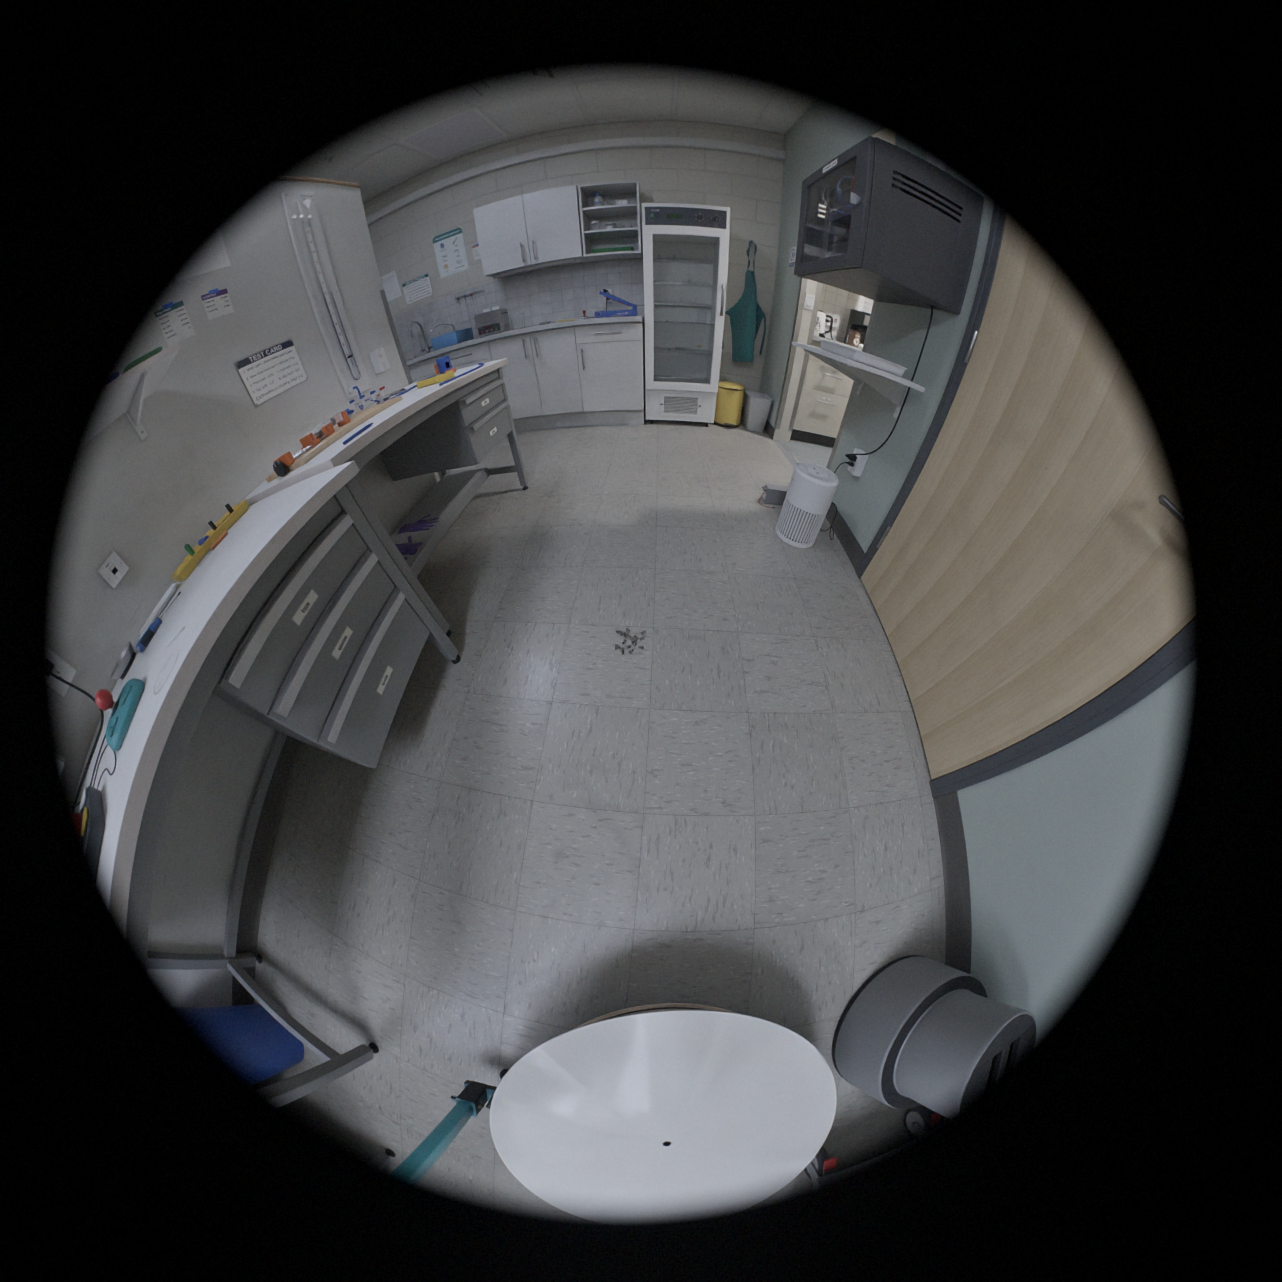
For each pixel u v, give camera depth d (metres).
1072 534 0.252
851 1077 0.215
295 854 0.628
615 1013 0.413
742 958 0.529
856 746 0.814
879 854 0.622
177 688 0.182
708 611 1.139
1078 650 0.260
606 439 2.153
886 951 0.455
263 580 0.351
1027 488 0.354
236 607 0.284
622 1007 0.475
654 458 1.907
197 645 0.218
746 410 2.203
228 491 0.485
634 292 1.705
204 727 0.460
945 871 0.531
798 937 0.538
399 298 1.536
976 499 0.535
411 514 1.382
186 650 0.205
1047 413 0.223
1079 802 0.198
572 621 1.140
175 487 0.300
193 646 0.211
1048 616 0.344
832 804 0.728
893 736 0.814
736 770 0.816
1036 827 0.293
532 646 1.085
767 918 0.581
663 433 2.199
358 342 0.771
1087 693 0.229
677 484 1.685
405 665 0.775
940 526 0.704
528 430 2.419
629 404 2.145
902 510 0.885
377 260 1.150
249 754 0.618
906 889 0.543
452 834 0.732
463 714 0.945
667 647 1.058
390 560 0.685
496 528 1.520
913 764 0.750
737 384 2.023
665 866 0.685
